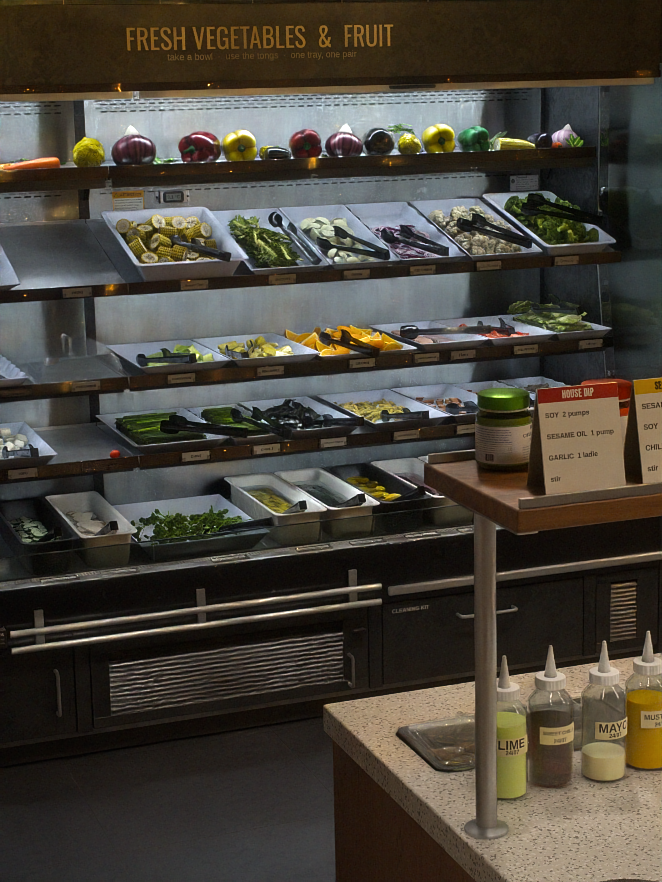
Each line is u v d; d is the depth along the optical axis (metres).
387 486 5.428
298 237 5.121
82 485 5.421
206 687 4.871
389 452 5.772
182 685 4.836
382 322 5.675
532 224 5.439
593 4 4.938
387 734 2.513
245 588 4.846
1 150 5.142
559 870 2.079
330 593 4.902
